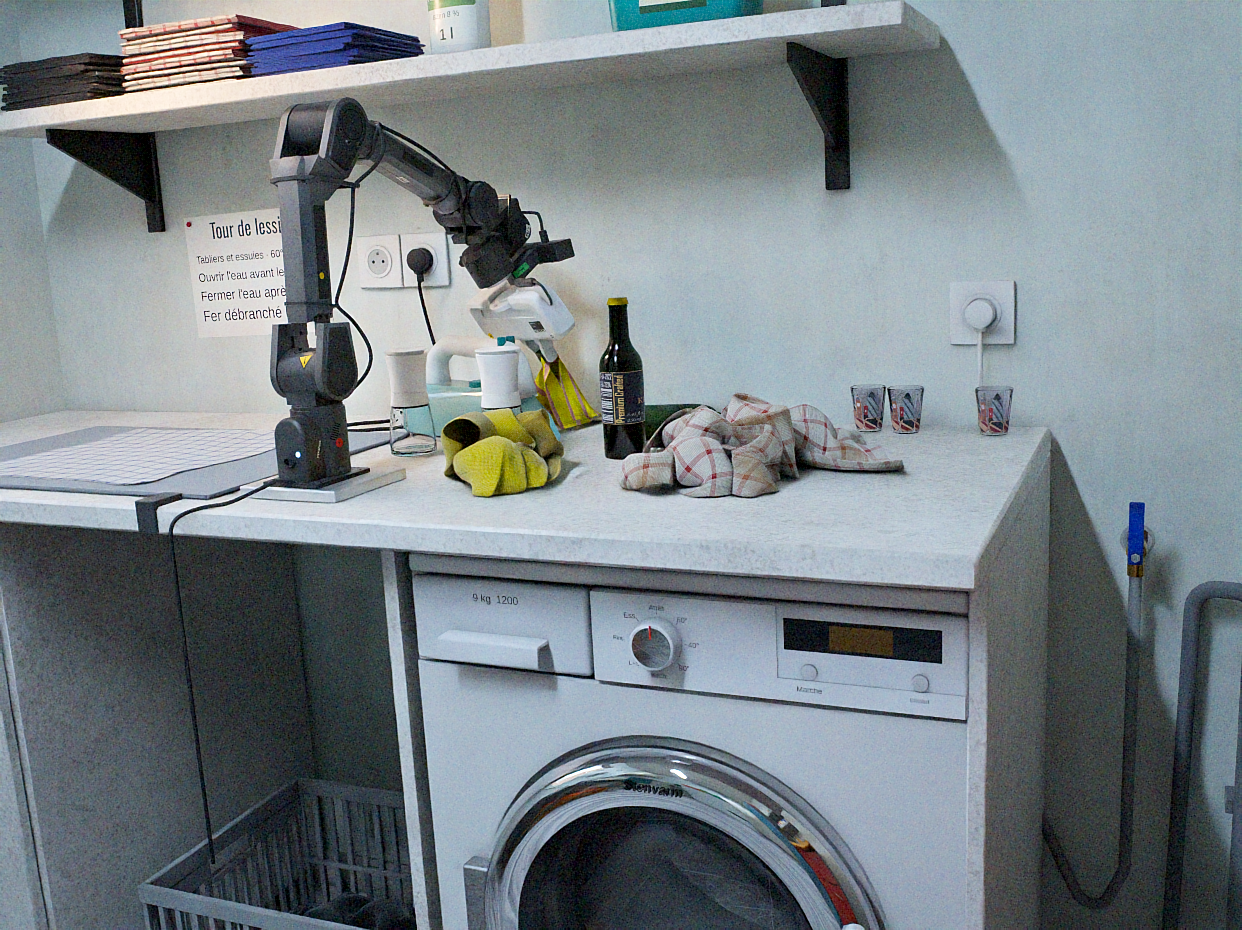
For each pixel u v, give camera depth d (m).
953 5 1.570
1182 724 1.594
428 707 1.376
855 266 1.687
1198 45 1.466
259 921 1.667
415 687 1.398
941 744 1.142
